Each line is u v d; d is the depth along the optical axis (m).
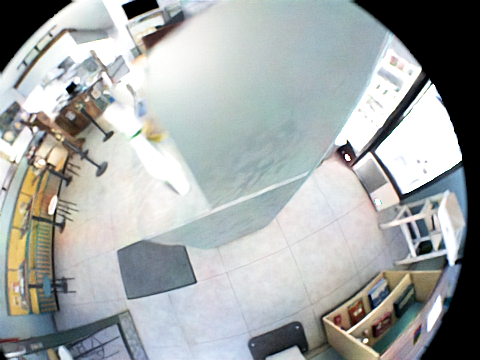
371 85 0.495
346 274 0.921
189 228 0.449
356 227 1.020
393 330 0.331
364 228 0.993
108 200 1.672
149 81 0.075
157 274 1.243
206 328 1.022
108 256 1.411
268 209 0.598
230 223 0.580
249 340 0.917
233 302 1.065
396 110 0.384
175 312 1.110
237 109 0.127
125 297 1.225
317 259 1.035
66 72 2.243
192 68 0.077
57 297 1.374
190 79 0.085
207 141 0.158
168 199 0.401
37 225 1.443
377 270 0.827
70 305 1.294
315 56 0.071
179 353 0.962
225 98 0.111
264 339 0.895
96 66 3.668
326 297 0.908
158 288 1.200
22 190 1.343
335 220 1.095
